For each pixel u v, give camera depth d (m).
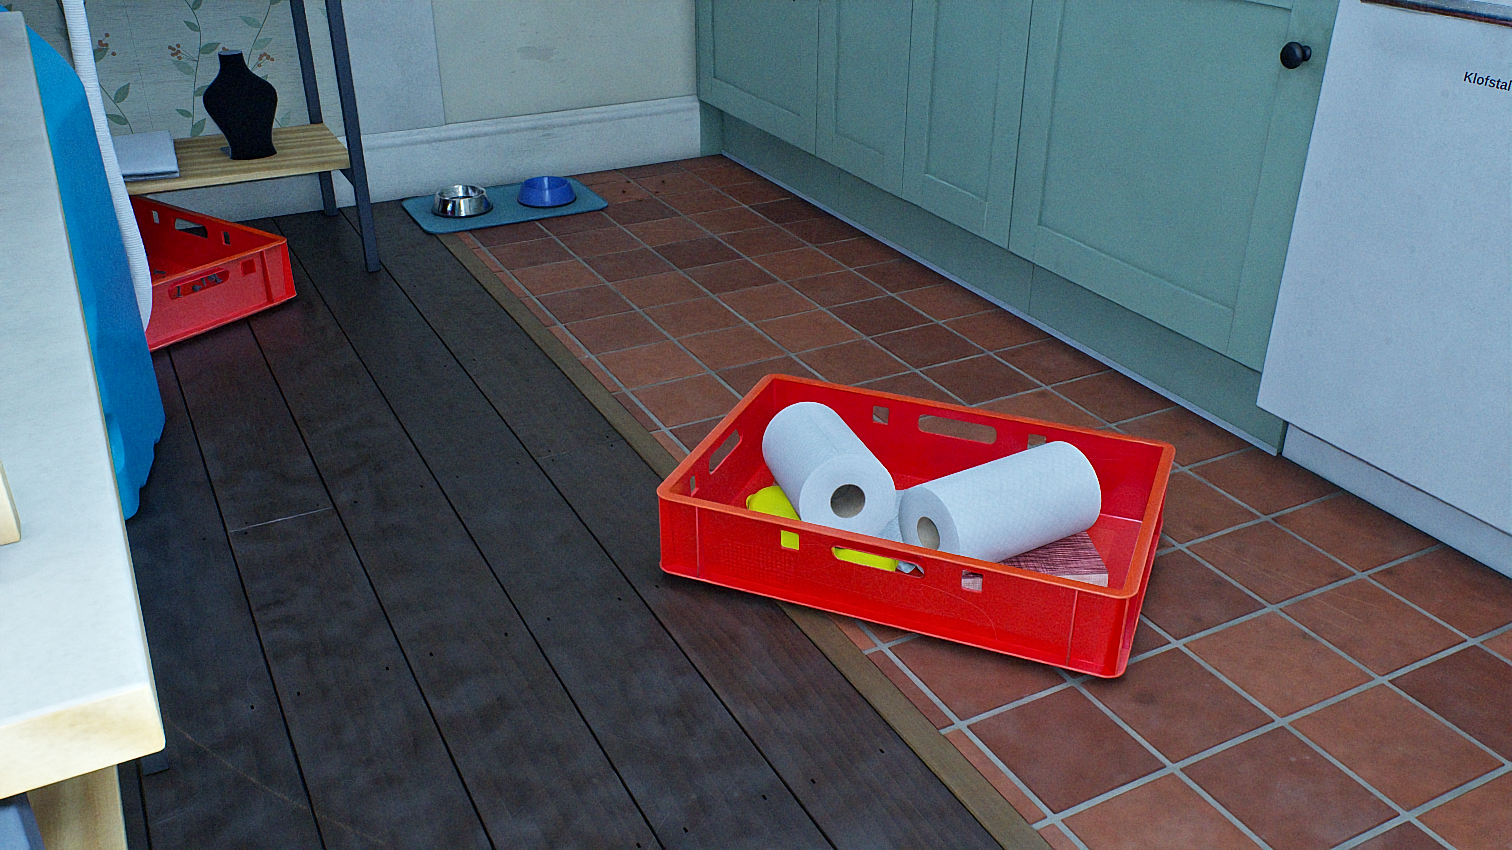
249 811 1.328
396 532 1.798
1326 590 1.682
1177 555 1.750
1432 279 1.614
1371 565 1.730
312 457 1.991
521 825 1.310
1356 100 1.654
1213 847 1.287
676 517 1.661
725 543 1.650
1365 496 1.875
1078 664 1.517
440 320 2.464
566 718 1.453
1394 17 1.585
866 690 1.493
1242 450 2.016
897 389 2.202
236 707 1.471
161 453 1.998
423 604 1.647
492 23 3.076
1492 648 1.574
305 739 1.424
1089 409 2.136
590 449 2.012
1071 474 1.651
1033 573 1.488
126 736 0.320
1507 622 1.620
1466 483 1.633
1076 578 1.646
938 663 1.542
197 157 2.662
